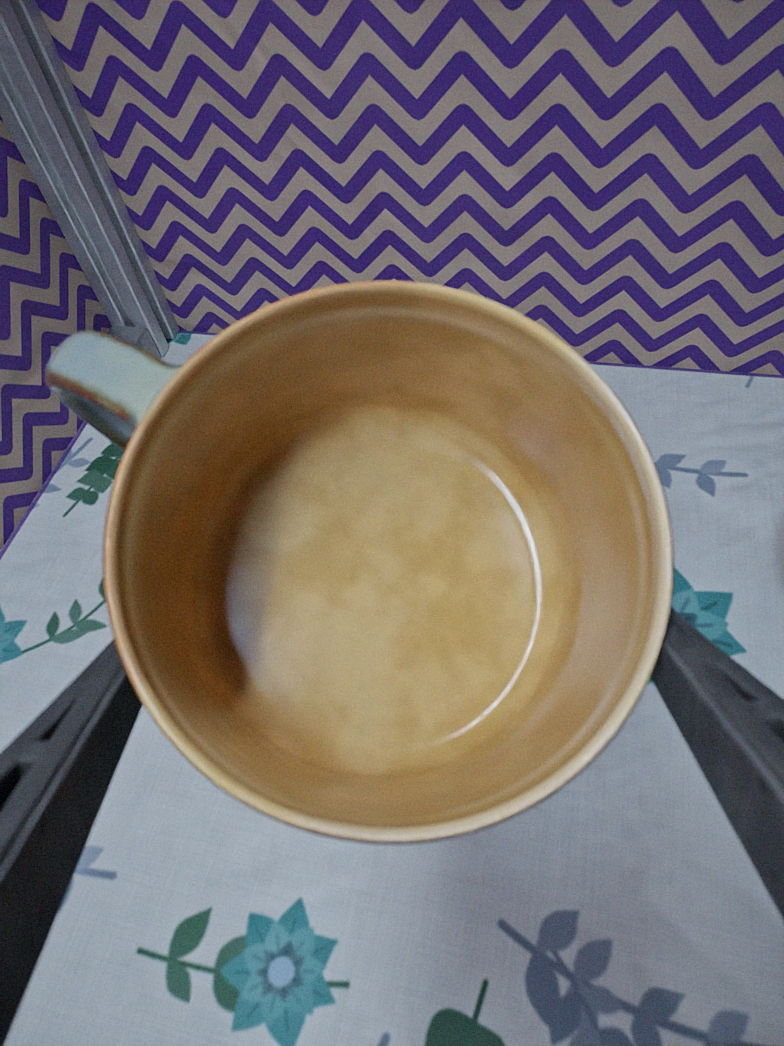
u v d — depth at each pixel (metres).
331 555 0.146
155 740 0.451
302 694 0.140
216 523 0.144
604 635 0.117
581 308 0.565
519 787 0.099
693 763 0.409
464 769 0.123
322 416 0.148
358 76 0.462
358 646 0.143
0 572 0.541
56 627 0.507
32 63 0.474
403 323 0.117
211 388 0.112
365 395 0.144
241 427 0.131
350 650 0.142
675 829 0.390
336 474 0.150
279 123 0.500
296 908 0.387
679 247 0.506
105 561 0.095
